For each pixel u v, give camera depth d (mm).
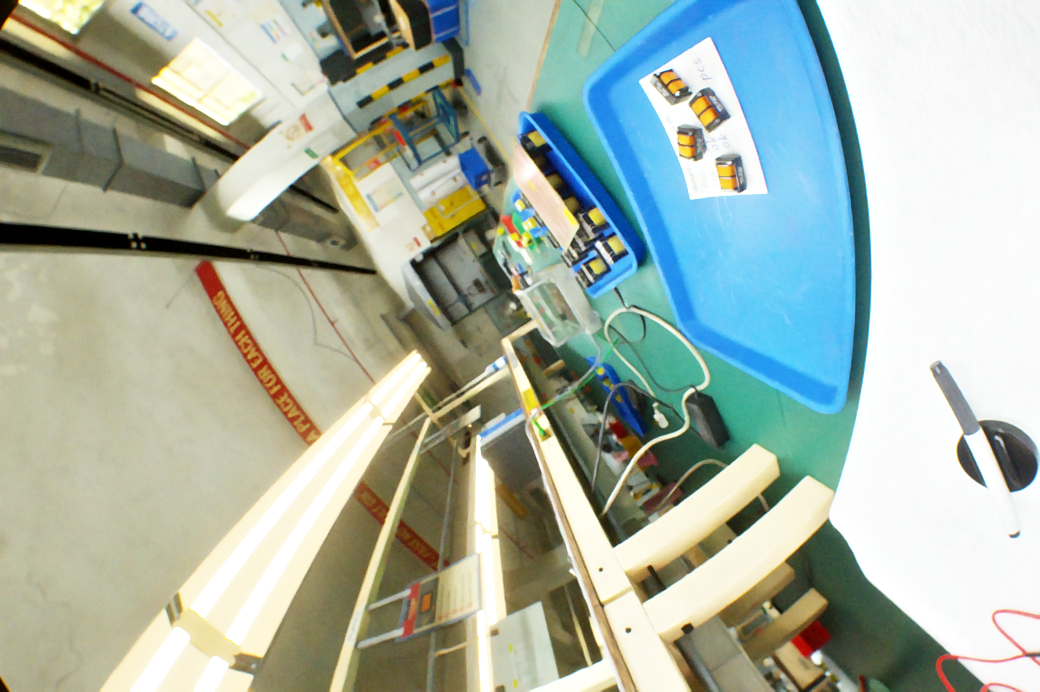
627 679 243
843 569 322
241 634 323
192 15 1104
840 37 66
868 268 153
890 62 57
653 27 150
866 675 308
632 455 1604
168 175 1393
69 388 710
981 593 78
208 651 249
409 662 1930
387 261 6038
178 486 1222
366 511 2868
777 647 399
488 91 2243
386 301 6195
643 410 1021
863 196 130
